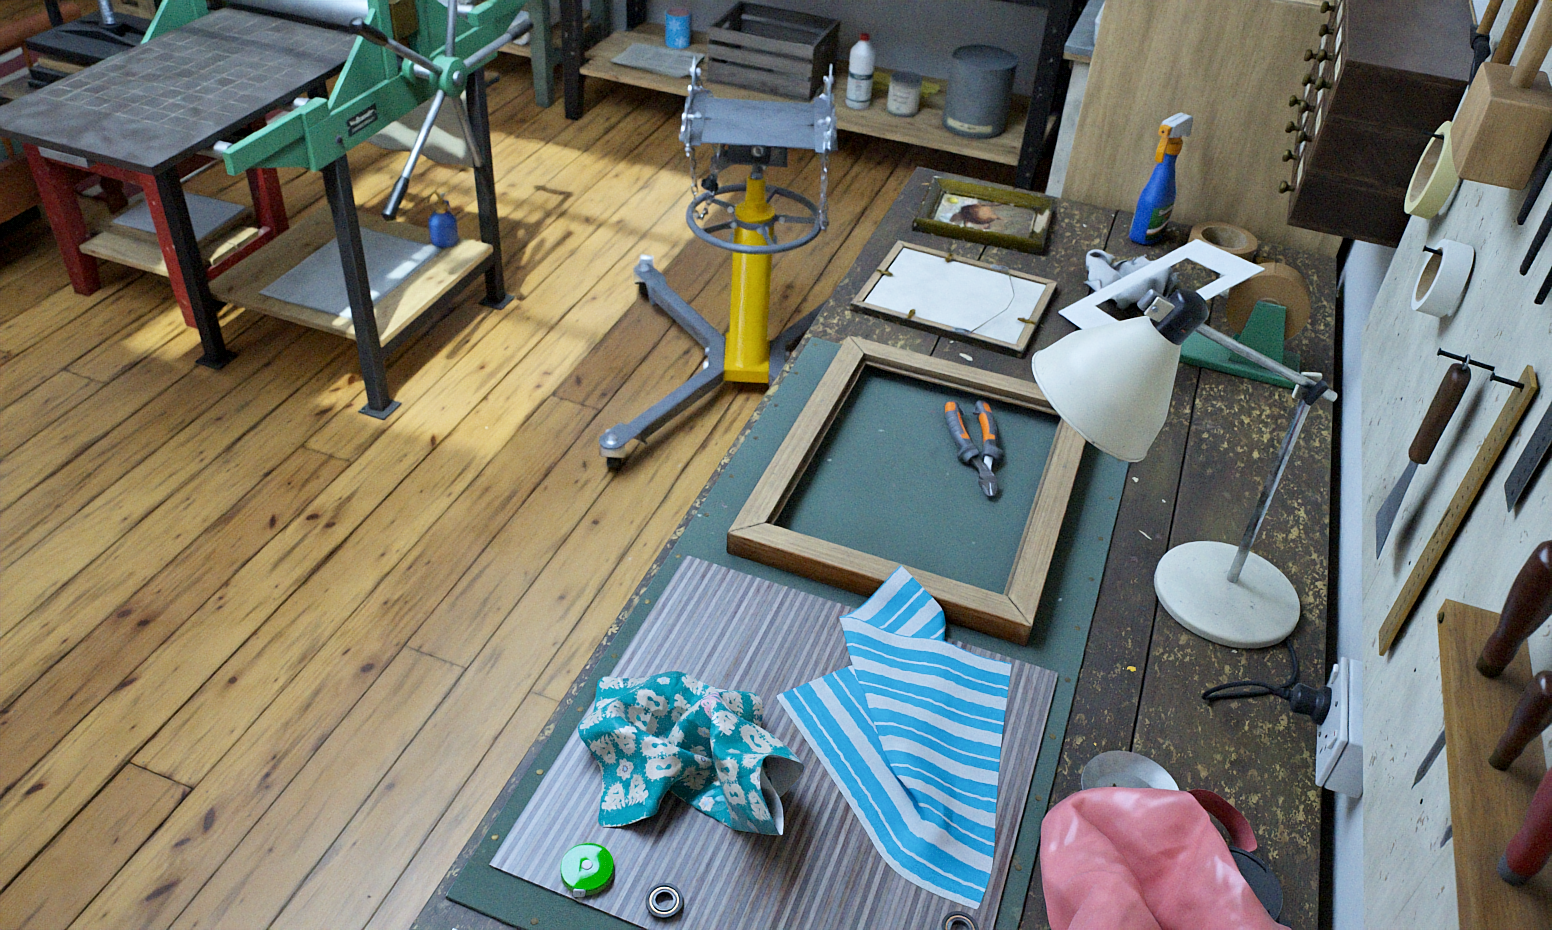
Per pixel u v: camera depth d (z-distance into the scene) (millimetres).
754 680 1321
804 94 4283
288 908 2061
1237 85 2065
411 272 3272
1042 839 1154
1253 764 1278
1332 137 1577
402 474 2940
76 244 3366
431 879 2116
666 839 1163
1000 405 1743
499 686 2454
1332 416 1900
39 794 2205
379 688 2433
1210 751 1288
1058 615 1425
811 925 1102
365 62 2690
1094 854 1092
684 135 2690
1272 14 1982
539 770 1219
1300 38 1987
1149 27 2063
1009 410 1735
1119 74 2126
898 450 1650
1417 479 1181
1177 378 1827
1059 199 2265
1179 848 1110
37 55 4738
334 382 3212
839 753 1250
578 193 4105
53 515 2768
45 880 2077
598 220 3967
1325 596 1480
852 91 4241
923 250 2058
